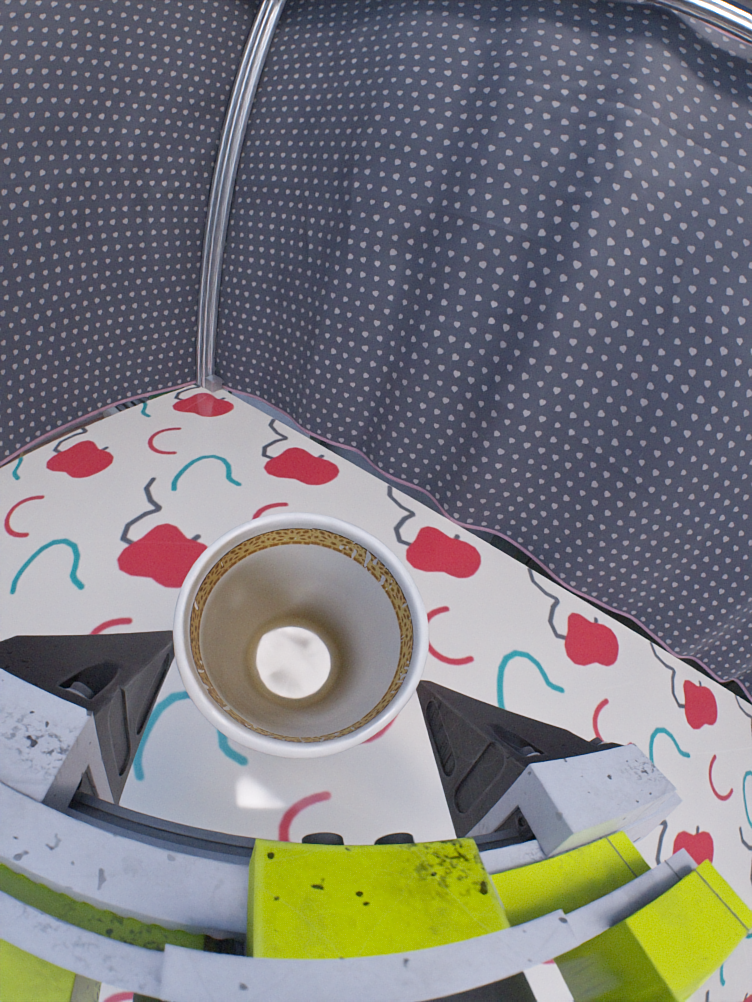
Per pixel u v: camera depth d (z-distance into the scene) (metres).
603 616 0.325
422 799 0.172
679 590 0.283
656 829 0.154
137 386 0.394
